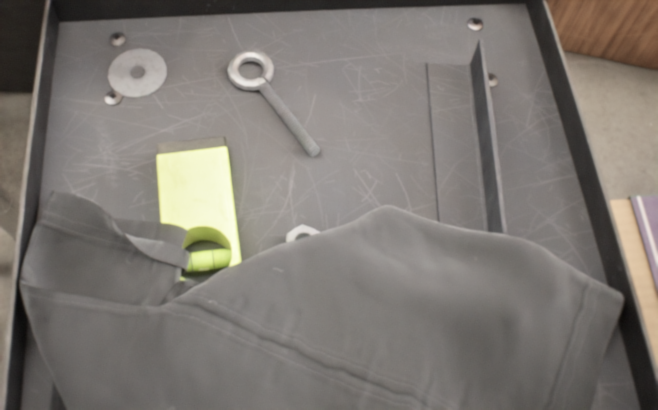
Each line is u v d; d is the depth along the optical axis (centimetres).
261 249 44.3
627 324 41.3
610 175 63.5
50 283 41.9
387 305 39.2
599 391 40.3
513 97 50.5
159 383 36.6
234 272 39.5
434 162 47.4
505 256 40.3
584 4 64.6
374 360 38.1
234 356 37.7
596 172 44.7
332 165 47.4
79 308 38.8
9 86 64.8
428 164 47.6
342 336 38.8
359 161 47.6
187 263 40.4
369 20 53.6
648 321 47.1
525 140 48.7
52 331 38.6
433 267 40.6
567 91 48.4
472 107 49.5
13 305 39.2
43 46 48.2
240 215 45.4
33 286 39.0
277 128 48.6
